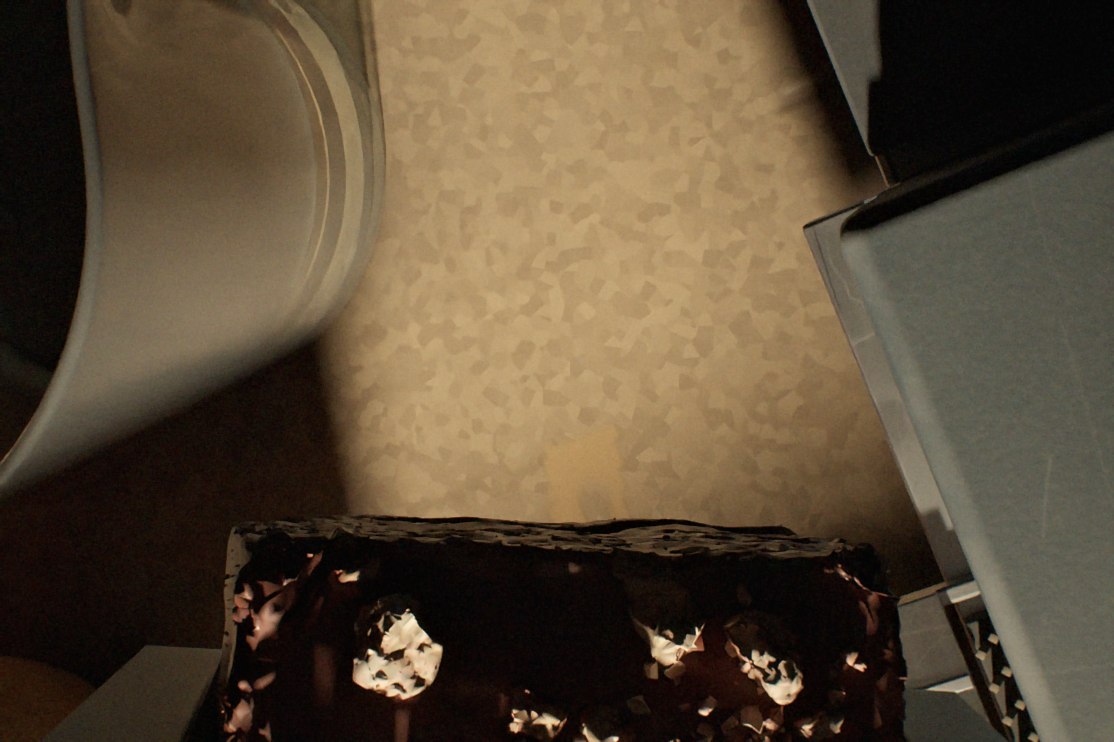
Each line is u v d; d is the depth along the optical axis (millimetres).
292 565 119
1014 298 197
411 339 376
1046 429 198
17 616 411
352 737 119
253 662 119
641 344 363
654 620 122
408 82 369
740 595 124
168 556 399
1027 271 196
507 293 369
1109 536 198
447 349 374
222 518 394
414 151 370
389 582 121
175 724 128
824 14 276
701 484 364
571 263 365
